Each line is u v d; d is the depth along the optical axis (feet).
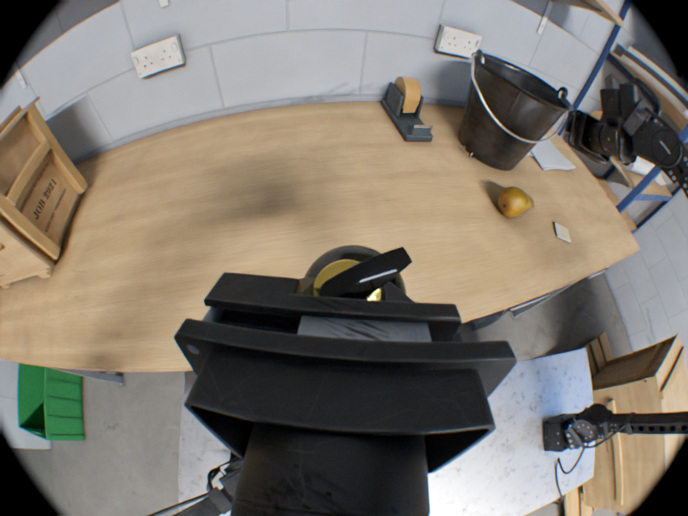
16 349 0.839
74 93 1.264
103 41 1.040
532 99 1.309
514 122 1.561
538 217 1.818
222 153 1.926
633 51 1.164
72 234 1.435
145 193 1.678
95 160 1.934
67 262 1.304
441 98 2.577
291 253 1.486
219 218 1.583
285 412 0.169
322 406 0.176
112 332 1.124
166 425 3.006
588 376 1.716
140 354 1.095
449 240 1.610
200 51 1.590
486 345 0.213
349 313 0.250
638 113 0.507
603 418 0.969
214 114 2.222
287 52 1.857
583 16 1.262
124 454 2.530
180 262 1.402
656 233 3.184
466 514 1.178
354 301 0.266
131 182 1.742
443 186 1.868
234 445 0.249
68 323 1.082
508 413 1.605
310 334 0.235
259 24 1.545
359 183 1.808
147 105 1.829
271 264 1.441
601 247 1.743
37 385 2.242
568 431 1.220
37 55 0.646
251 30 1.575
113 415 2.848
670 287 2.802
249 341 0.212
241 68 1.878
